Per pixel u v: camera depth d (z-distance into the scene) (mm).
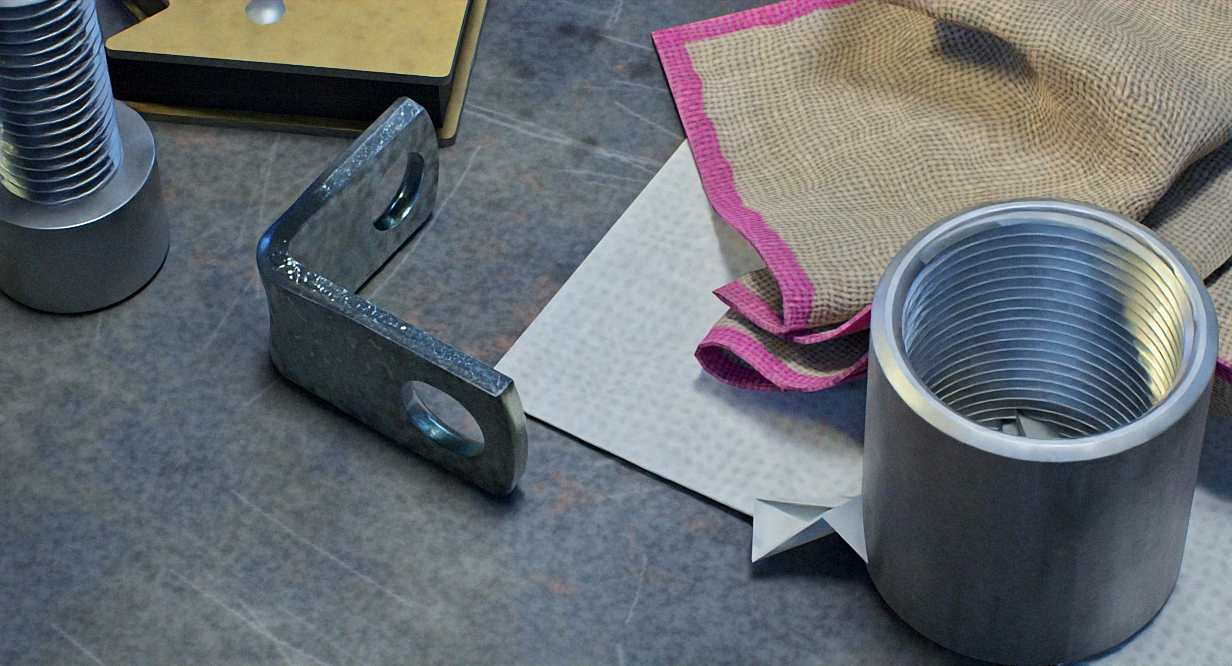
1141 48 553
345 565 526
